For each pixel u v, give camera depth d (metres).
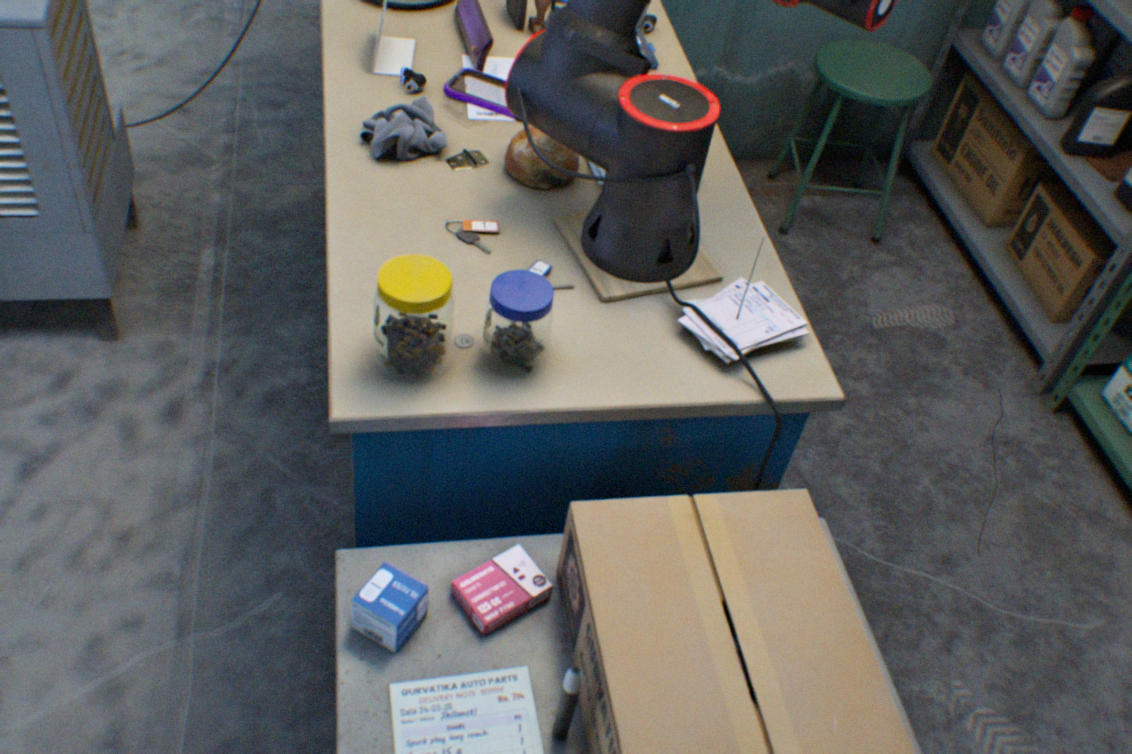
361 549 1.172
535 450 1.230
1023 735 1.942
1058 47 2.557
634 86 1.223
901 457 2.393
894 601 2.115
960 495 2.334
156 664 1.849
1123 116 2.430
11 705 1.768
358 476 1.211
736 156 3.165
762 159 3.190
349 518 2.101
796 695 0.965
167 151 2.876
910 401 2.525
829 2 1.430
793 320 1.263
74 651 1.846
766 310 1.271
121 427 2.199
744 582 1.044
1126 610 2.167
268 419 2.257
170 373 2.318
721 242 1.398
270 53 3.288
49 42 1.848
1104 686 2.035
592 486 1.299
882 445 2.413
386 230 1.334
